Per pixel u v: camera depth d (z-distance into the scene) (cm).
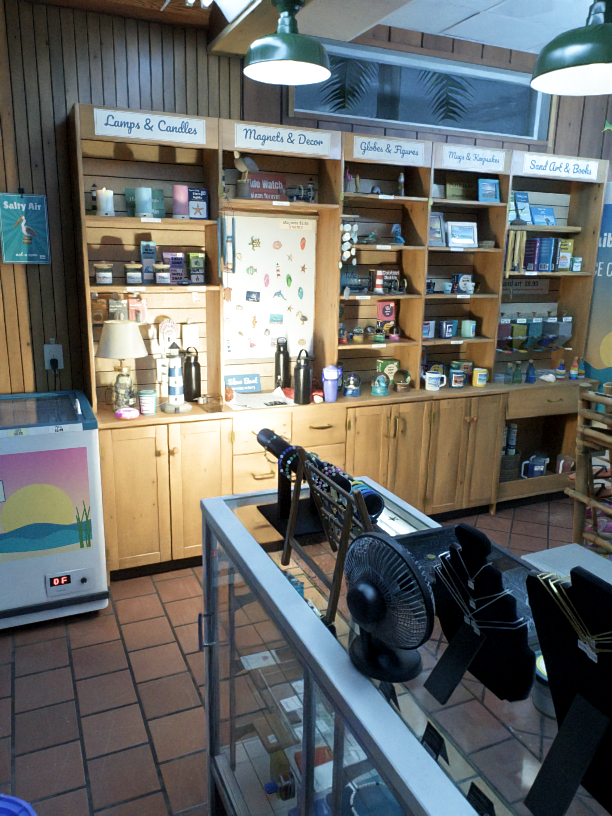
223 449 305.3
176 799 184.8
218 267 290.5
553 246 389.5
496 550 121.8
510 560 118.4
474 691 233.3
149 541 301.1
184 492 302.7
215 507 150.9
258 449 312.9
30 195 281.7
